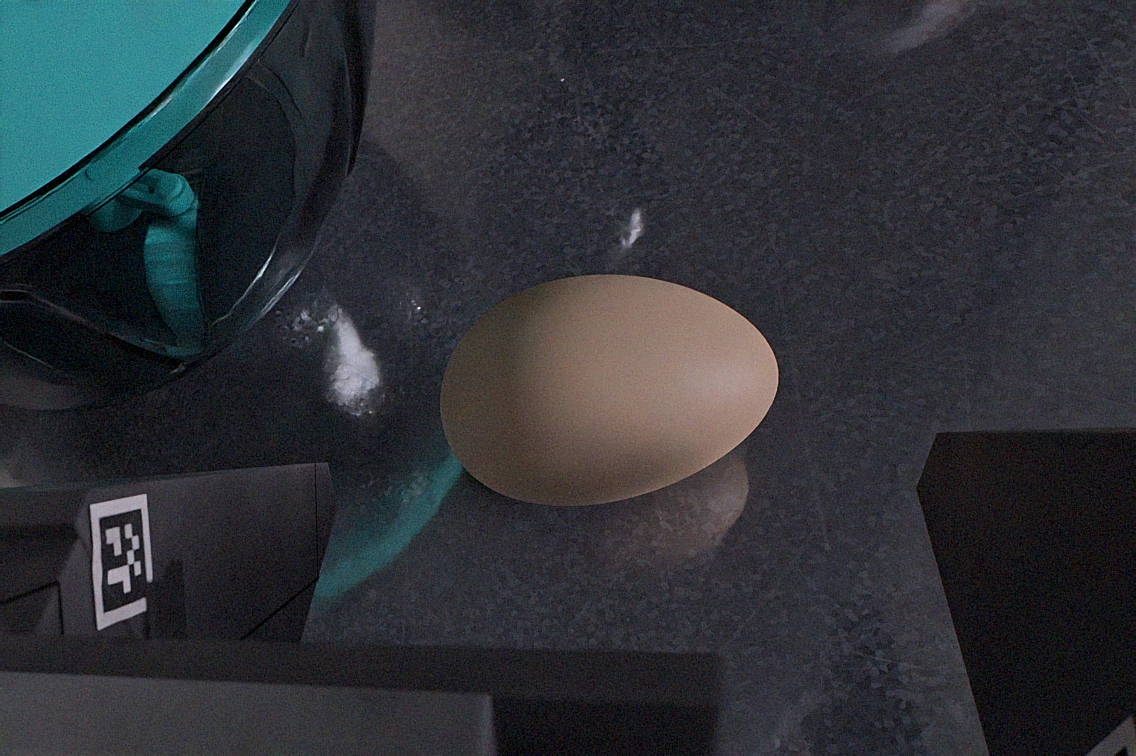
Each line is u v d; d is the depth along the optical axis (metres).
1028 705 0.104
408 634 0.193
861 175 0.187
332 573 0.204
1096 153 0.171
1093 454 0.092
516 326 0.161
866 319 0.178
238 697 0.067
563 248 0.208
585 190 0.211
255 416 0.226
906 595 0.160
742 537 0.174
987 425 0.164
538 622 0.183
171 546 0.109
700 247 0.195
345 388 0.219
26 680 0.074
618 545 0.182
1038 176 0.174
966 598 0.122
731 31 0.209
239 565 0.130
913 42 0.192
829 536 0.168
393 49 0.248
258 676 0.068
